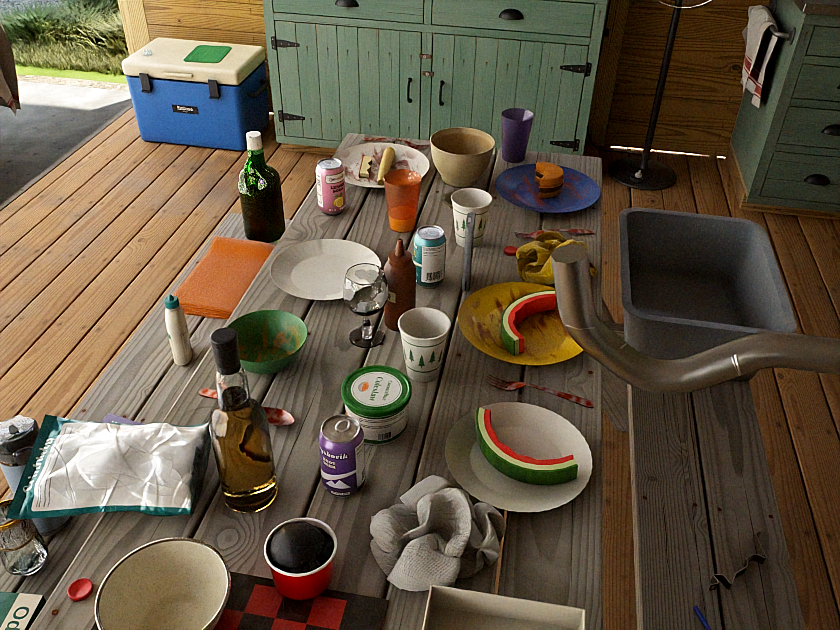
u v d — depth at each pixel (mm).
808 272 3032
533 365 1395
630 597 1864
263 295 1548
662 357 1826
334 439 1076
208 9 3861
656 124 3795
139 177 3537
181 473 1097
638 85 3698
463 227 1674
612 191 3537
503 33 3206
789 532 2028
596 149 3893
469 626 980
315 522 1037
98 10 5280
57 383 2421
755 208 3408
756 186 3279
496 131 3470
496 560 1064
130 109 4161
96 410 1712
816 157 3159
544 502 1133
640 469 1611
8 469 1323
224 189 3465
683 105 3715
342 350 1416
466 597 979
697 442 1696
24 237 3102
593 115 3825
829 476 2188
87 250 3036
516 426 1268
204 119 3690
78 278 2881
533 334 1460
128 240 3102
